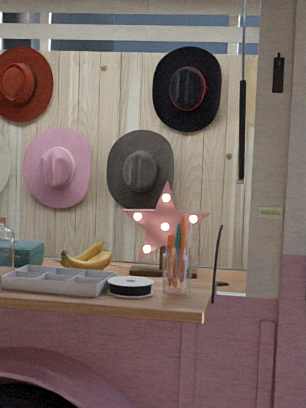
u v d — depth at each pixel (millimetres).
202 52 3630
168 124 3682
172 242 2039
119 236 3803
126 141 3735
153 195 3722
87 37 3758
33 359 2251
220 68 3583
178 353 2280
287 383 2203
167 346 2283
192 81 3533
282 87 2144
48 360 2260
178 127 3672
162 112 3673
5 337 2372
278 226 2189
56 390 2094
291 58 2135
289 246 2162
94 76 3743
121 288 2006
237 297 2231
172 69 3653
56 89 3784
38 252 2605
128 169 3645
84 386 2193
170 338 2279
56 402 2214
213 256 3730
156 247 2481
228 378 2261
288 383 2202
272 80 2151
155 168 3655
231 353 2251
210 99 3626
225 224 3704
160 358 2291
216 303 2244
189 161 3704
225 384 2264
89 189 3806
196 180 3707
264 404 2237
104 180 3788
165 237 2476
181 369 2271
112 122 3751
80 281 2085
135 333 2297
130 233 3792
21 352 2302
